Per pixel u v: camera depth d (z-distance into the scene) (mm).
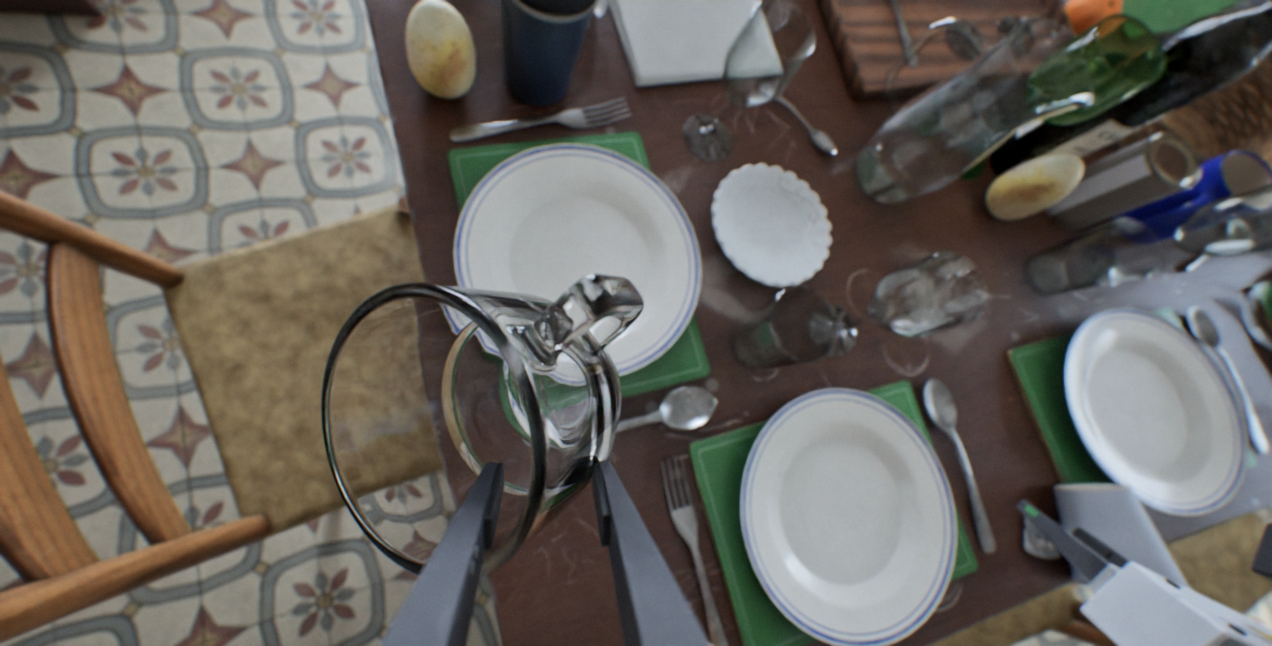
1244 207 652
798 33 686
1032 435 629
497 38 574
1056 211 707
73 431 1026
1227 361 710
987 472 602
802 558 513
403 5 555
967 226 681
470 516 122
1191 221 689
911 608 513
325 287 776
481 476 145
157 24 1235
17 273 1064
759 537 493
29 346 1042
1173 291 740
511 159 515
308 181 1235
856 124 675
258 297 751
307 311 764
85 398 524
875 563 531
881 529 541
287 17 1314
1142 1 859
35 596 393
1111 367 669
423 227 506
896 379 600
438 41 462
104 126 1160
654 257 544
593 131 577
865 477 550
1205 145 819
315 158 1251
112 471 519
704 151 607
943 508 547
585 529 480
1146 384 675
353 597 1069
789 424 527
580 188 540
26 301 1057
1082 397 632
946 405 604
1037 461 622
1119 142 786
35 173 1111
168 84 1210
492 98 556
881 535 540
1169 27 859
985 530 578
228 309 738
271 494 700
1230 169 694
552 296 511
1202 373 681
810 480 534
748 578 500
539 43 470
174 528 552
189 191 1169
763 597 499
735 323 566
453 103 544
